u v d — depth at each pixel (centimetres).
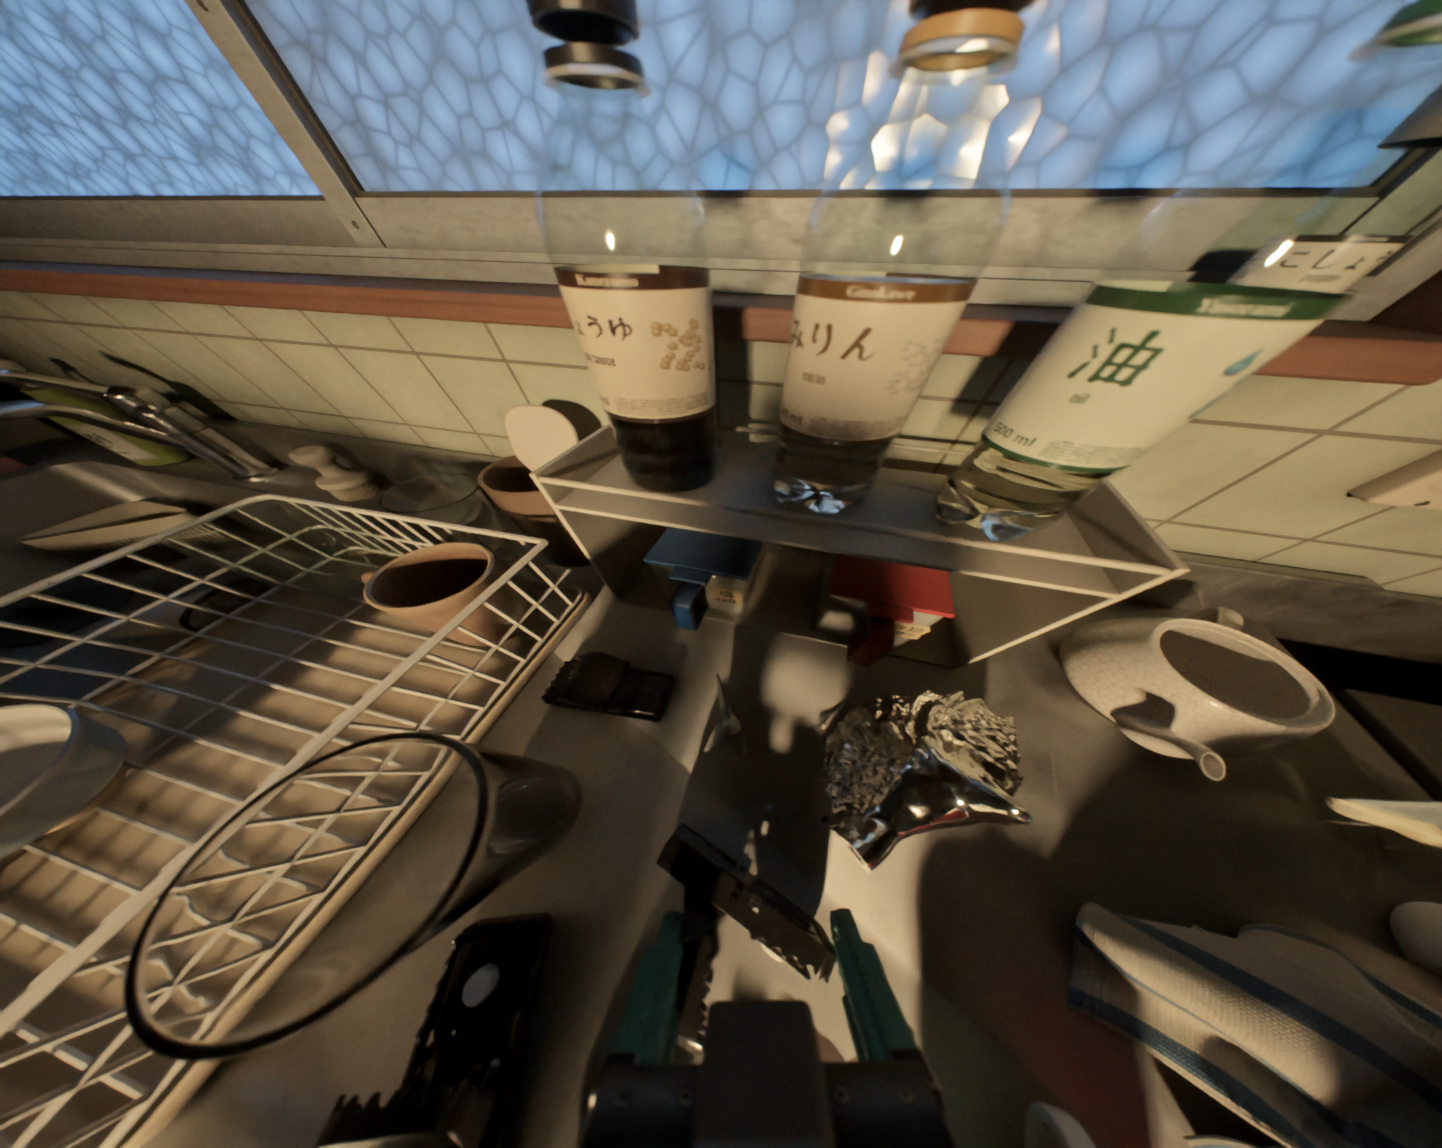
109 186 34.6
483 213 26.1
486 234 27.2
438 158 24.7
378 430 44.1
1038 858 21.1
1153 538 16.5
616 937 18.5
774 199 21.9
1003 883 20.3
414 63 21.2
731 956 18.1
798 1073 8.6
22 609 50.2
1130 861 21.1
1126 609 35.8
